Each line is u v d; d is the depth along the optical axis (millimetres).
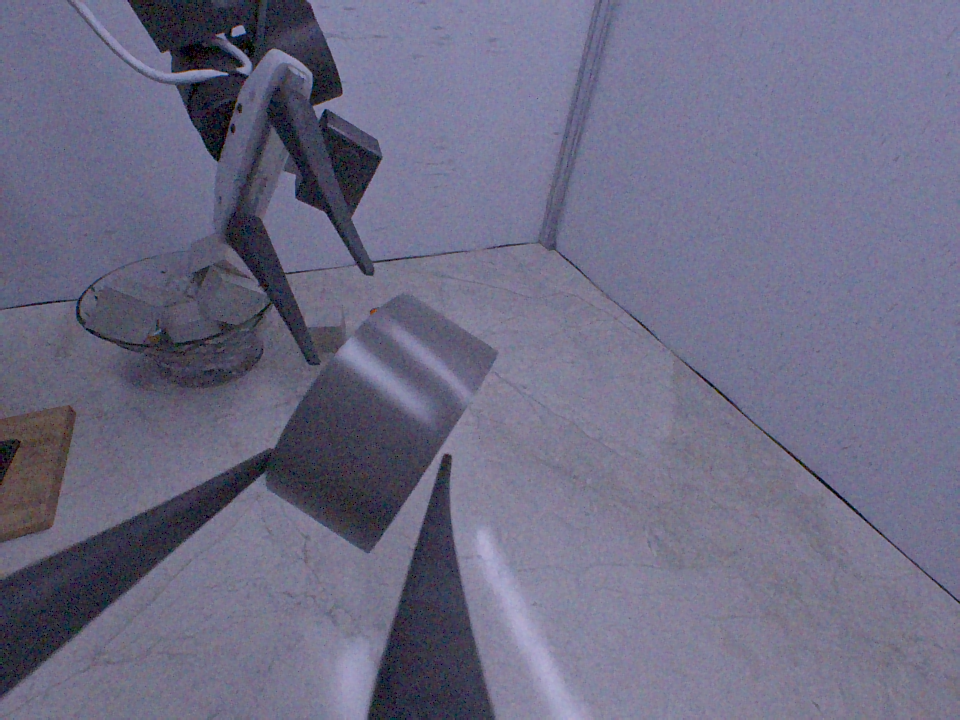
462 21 610
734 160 563
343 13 546
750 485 535
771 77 503
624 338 732
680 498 507
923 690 388
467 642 71
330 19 543
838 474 538
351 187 336
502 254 897
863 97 433
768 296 564
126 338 452
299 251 728
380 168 700
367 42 579
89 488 424
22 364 525
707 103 573
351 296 718
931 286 421
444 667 65
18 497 394
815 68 462
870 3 412
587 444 549
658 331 740
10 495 394
